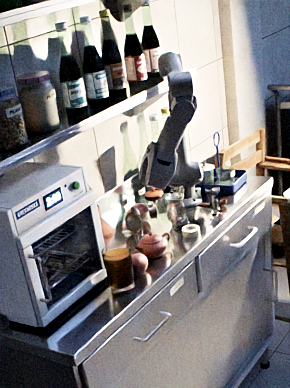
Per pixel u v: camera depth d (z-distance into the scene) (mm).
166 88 2074
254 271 2462
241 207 2159
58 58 1906
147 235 1888
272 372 2764
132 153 2335
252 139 2717
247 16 2759
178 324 1976
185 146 2111
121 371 1713
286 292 3303
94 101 1914
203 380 2212
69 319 1663
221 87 2809
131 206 2115
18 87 1793
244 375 2517
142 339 1718
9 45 1732
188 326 2035
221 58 2759
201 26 2564
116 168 2270
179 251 1916
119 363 1697
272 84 3050
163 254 1912
